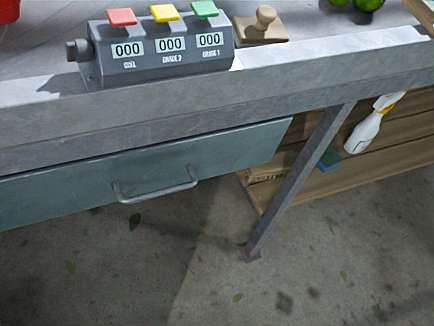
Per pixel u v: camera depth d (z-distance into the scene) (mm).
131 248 1268
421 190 1624
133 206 1346
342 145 1385
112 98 554
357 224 1478
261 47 649
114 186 688
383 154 1399
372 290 1348
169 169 732
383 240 1462
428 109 1575
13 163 574
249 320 1218
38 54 648
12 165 576
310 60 660
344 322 1271
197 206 1392
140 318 1162
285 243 1380
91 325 1128
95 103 549
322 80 716
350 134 1341
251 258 1321
